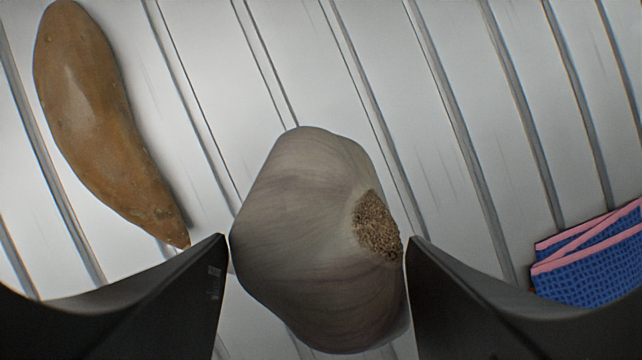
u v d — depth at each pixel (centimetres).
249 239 13.2
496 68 37.3
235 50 34.4
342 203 13.6
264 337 37.0
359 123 36.3
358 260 13.4
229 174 35.4
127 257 34.9
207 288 12.3
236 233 13.5
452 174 37.7
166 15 33.5
